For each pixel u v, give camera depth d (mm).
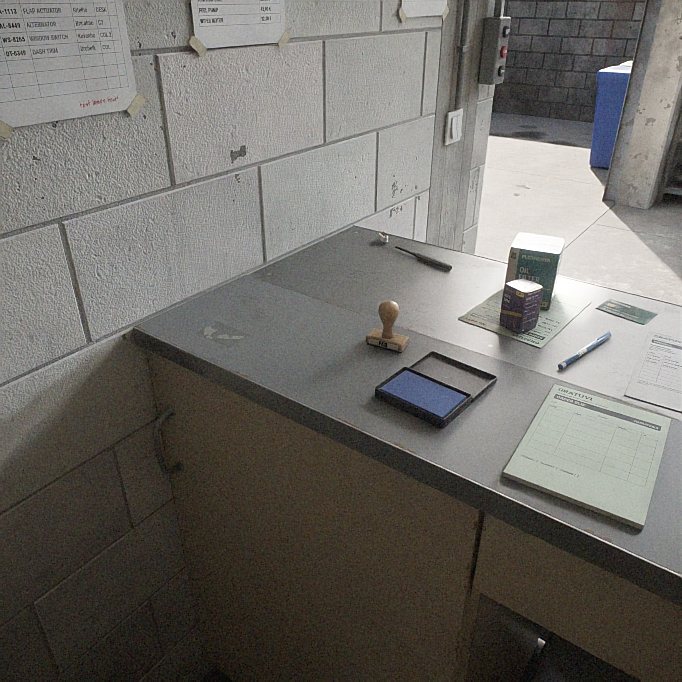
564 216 4606
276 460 918
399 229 1619
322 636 1055
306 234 1295
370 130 1377
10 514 910
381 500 807
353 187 1386
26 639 1006
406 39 1382
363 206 1443
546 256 996
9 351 831
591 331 979
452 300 1076
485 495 673
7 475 886
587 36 7598
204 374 916
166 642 1323
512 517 662
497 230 4329
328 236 1367
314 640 1078
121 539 1118
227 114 1020
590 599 661
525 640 1345
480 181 1959
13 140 754
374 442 748
